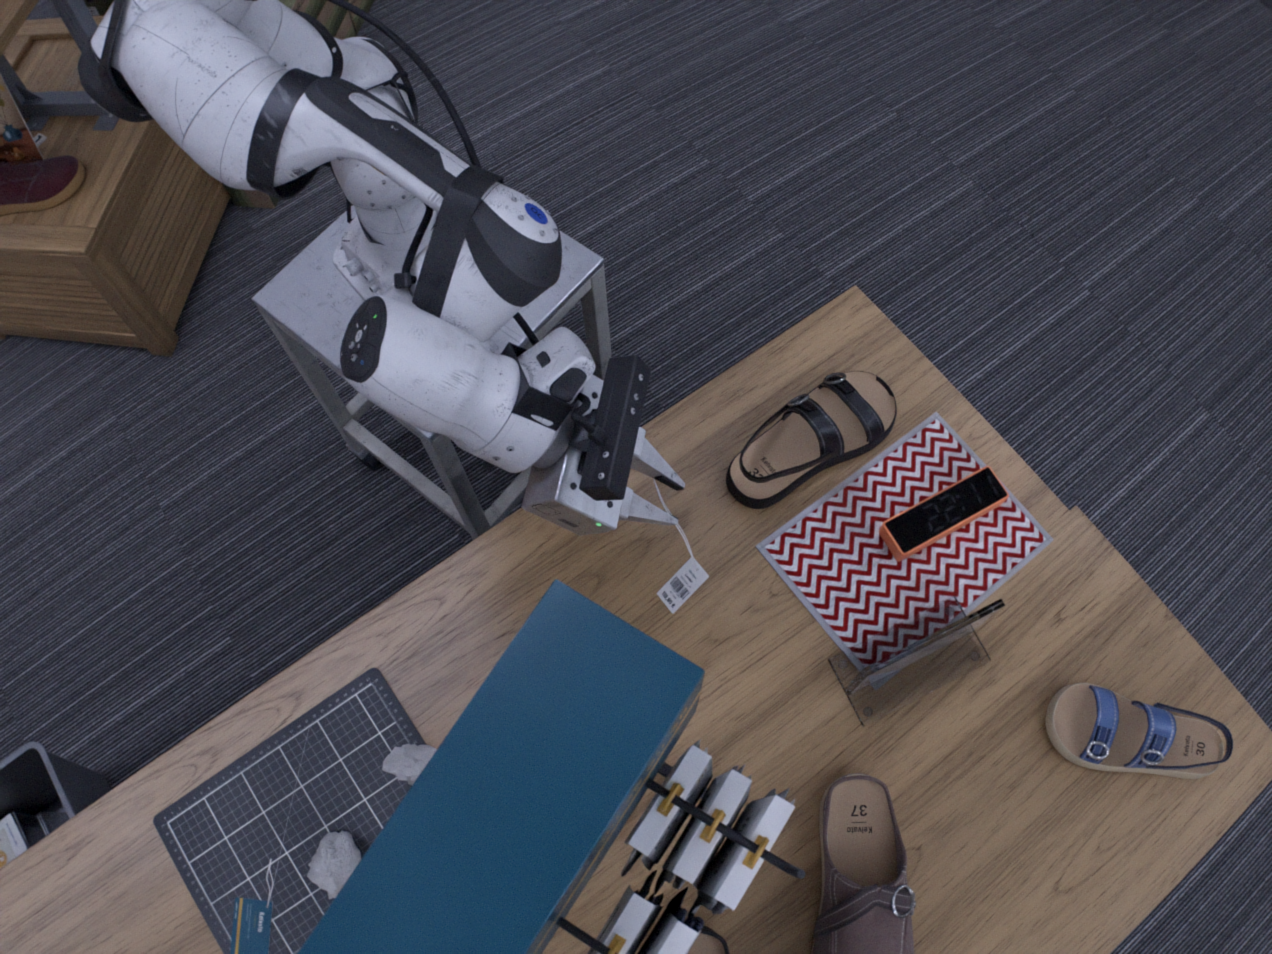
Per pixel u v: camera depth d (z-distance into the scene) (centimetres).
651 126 232.9
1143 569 188.1
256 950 88.3
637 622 102.4
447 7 251.5
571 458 82.8
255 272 216.4
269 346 208.4
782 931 90.1
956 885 91.6
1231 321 212.1
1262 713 175.9
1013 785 95.5
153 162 186.6
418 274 78.0
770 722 98.3
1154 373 206.2
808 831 94.0
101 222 172.7
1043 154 231.0
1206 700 98.5
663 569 104.7
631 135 231.7
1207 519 192.4
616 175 226.6
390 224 120.5
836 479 108.8
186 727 175.4
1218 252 220.1
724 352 207.4
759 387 113.4
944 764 96.4
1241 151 234.2
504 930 48.7
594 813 51.1
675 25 247.7
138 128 181.1
